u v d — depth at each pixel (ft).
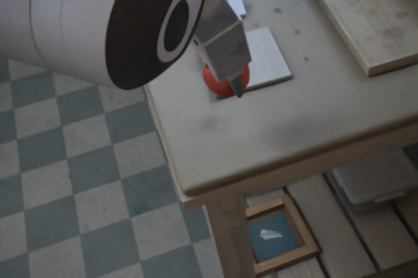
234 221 2.775
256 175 2.422
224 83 2.121
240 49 1.652
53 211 5.905
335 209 4.366
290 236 4.263
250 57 1.741
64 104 6.894
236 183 2.410
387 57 2.654
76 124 6.656
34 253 5.617
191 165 2.421
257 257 4.188
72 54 1.020
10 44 1.070
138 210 5.770
